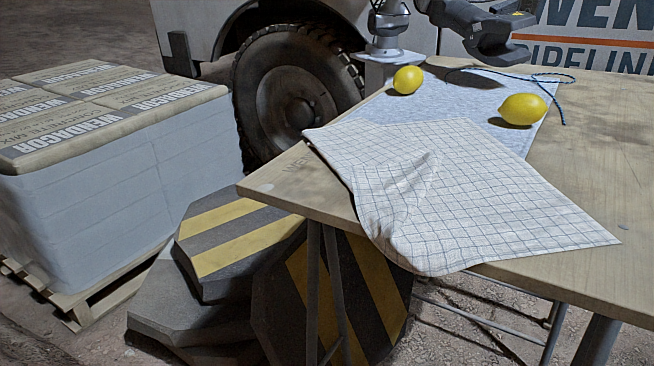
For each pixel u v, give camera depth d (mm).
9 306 1479
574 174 554
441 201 507
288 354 930
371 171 574
